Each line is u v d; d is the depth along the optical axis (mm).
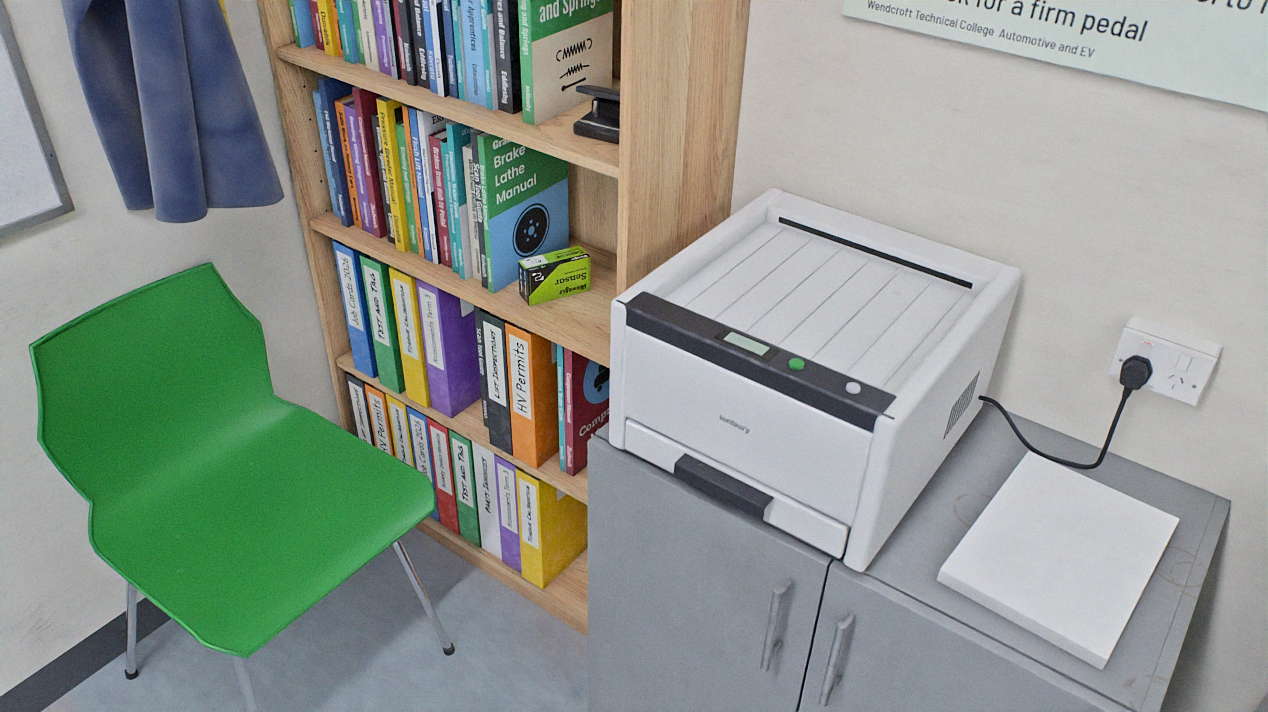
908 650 1260
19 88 1452
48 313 1633
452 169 1654
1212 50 1136
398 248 1857
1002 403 1543
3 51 1419
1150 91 1208
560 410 1794
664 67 1348
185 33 1485
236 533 1708
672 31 1331
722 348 1213
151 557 1641
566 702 1968
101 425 1679
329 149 1836
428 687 1987
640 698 1724
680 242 1575
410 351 1956
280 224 1952
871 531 1208
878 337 1286
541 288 1708
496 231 1686
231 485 1803
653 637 1605
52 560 1815
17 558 1756
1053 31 1228
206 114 1549
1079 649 1162
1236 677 1524
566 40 1485
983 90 1329
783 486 1260
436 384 1971
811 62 1461
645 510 1454
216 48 1505
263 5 1693
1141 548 1284
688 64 1395
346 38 1666
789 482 1250
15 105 1459
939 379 1187
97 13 1509
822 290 1378
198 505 1759
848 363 1241
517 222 1724
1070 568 1253
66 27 1489
